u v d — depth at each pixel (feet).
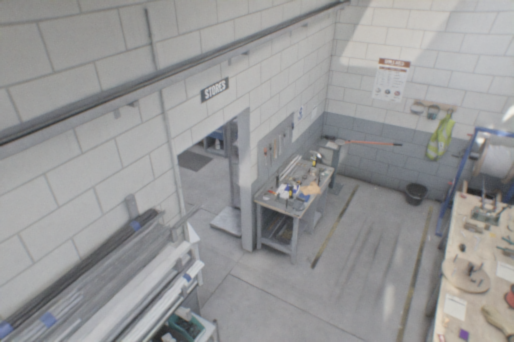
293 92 13.919
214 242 15.446
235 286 13.463
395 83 15.861
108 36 5.968
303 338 11.688
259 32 10.083
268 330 11.939
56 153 5.743
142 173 7.643
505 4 12.747
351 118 17.822
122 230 7.130
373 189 18.644
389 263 14.359
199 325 9.954
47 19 5.049
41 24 4.993
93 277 6.379
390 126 16.986
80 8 5.417
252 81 10.749
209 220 16.682
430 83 15.129
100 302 6.876
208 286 13.482
